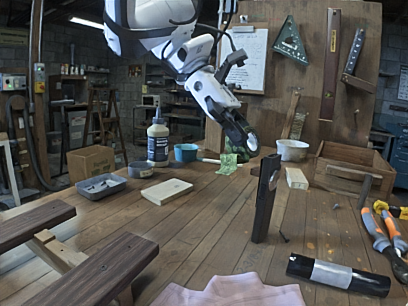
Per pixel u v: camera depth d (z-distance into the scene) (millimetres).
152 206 416
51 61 3690
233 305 192
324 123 870
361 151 701
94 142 4553
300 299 194
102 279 175
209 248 307
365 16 697
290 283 240
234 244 318
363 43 728
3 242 192
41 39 1806
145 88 4591
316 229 358
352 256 281
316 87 855
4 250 192
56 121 3856
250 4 894
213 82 409
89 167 1908
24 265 222
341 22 747
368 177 404
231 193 496
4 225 219
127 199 435
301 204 453
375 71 731
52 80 3645
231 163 400
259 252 301
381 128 2809
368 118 782
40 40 1771
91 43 4419
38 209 269
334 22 722
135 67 4598
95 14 3415
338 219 389
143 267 211
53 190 2129
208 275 254
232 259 285
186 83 430
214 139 733
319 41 807
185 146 759
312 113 885
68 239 290
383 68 2623
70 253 218
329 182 520
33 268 221
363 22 707
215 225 367
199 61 432
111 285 170
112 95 2751
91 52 4480
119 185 457
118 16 285
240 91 971
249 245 316
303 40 835
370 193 464
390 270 242
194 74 414
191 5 353
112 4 272
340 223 375
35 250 241
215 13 3494
